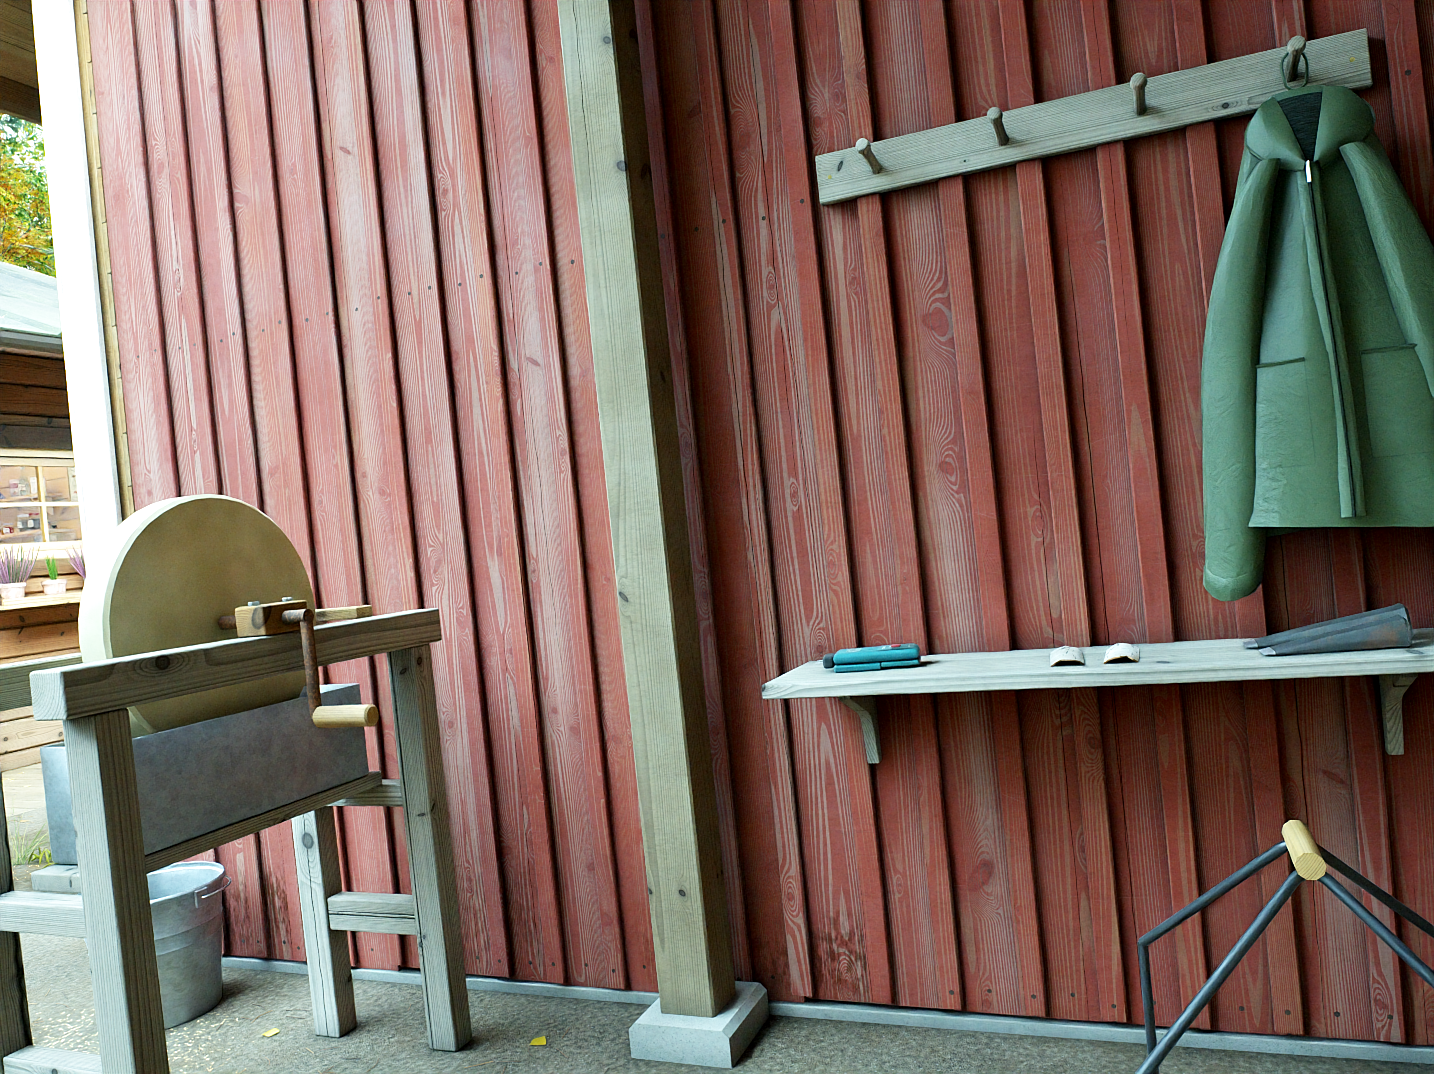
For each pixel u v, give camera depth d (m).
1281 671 1.310
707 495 1.859
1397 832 1.481
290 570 1.748
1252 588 1.443
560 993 2.009
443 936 1.821
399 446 2.087
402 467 2.087
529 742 2.002
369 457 2.135
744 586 1.840
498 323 1.998
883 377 1.717
